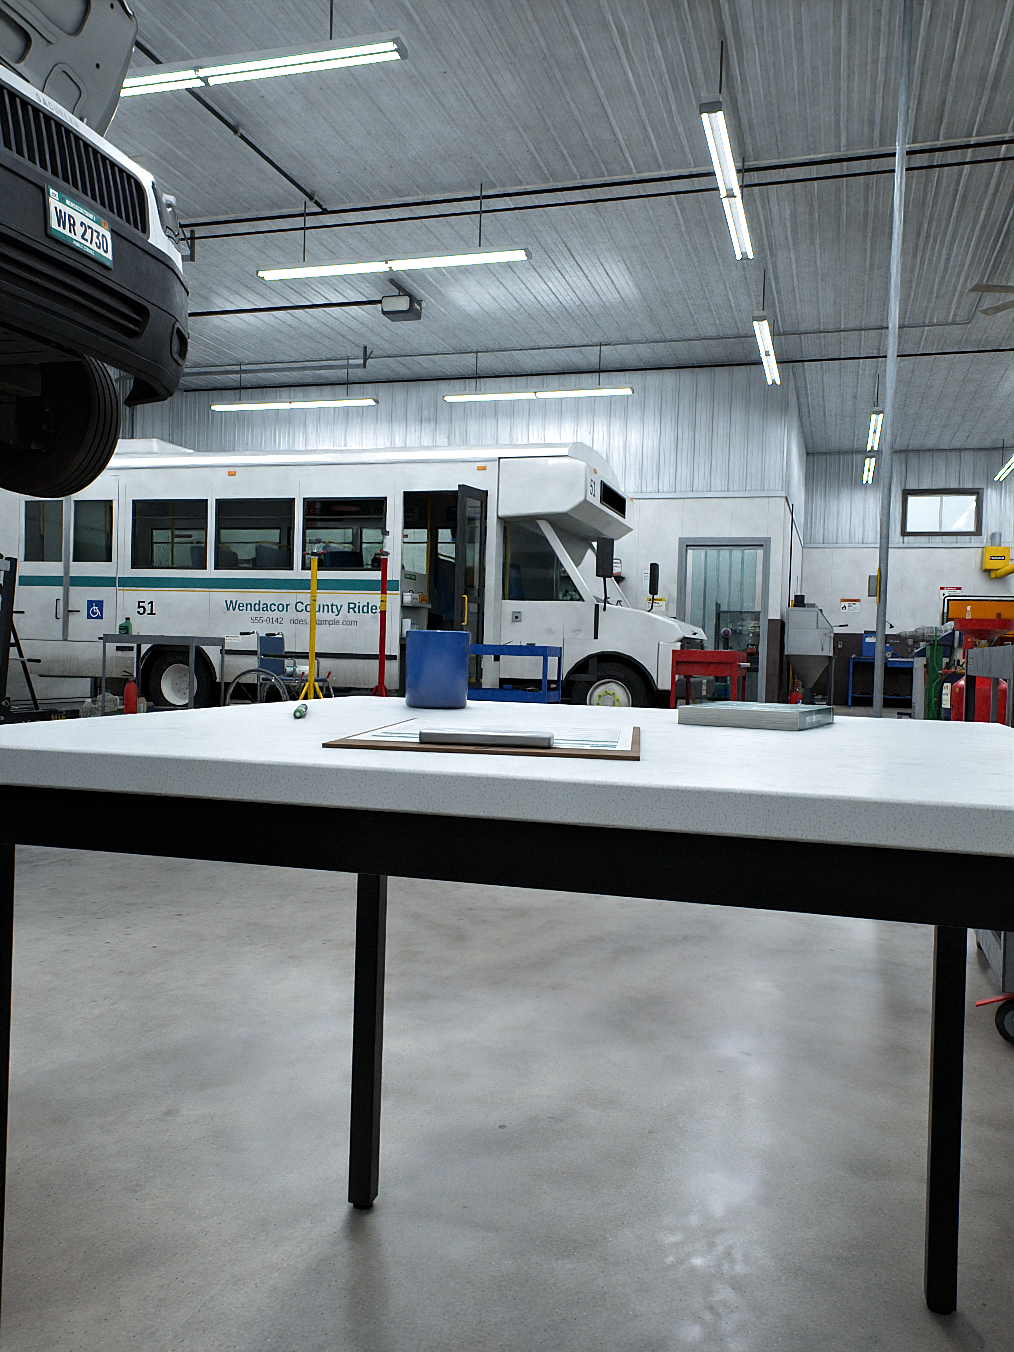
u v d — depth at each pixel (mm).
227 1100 1936
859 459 19981
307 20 6764
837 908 646
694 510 14327
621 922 3293
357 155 8543
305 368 14126
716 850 664
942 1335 1332
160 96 7756
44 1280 1389
